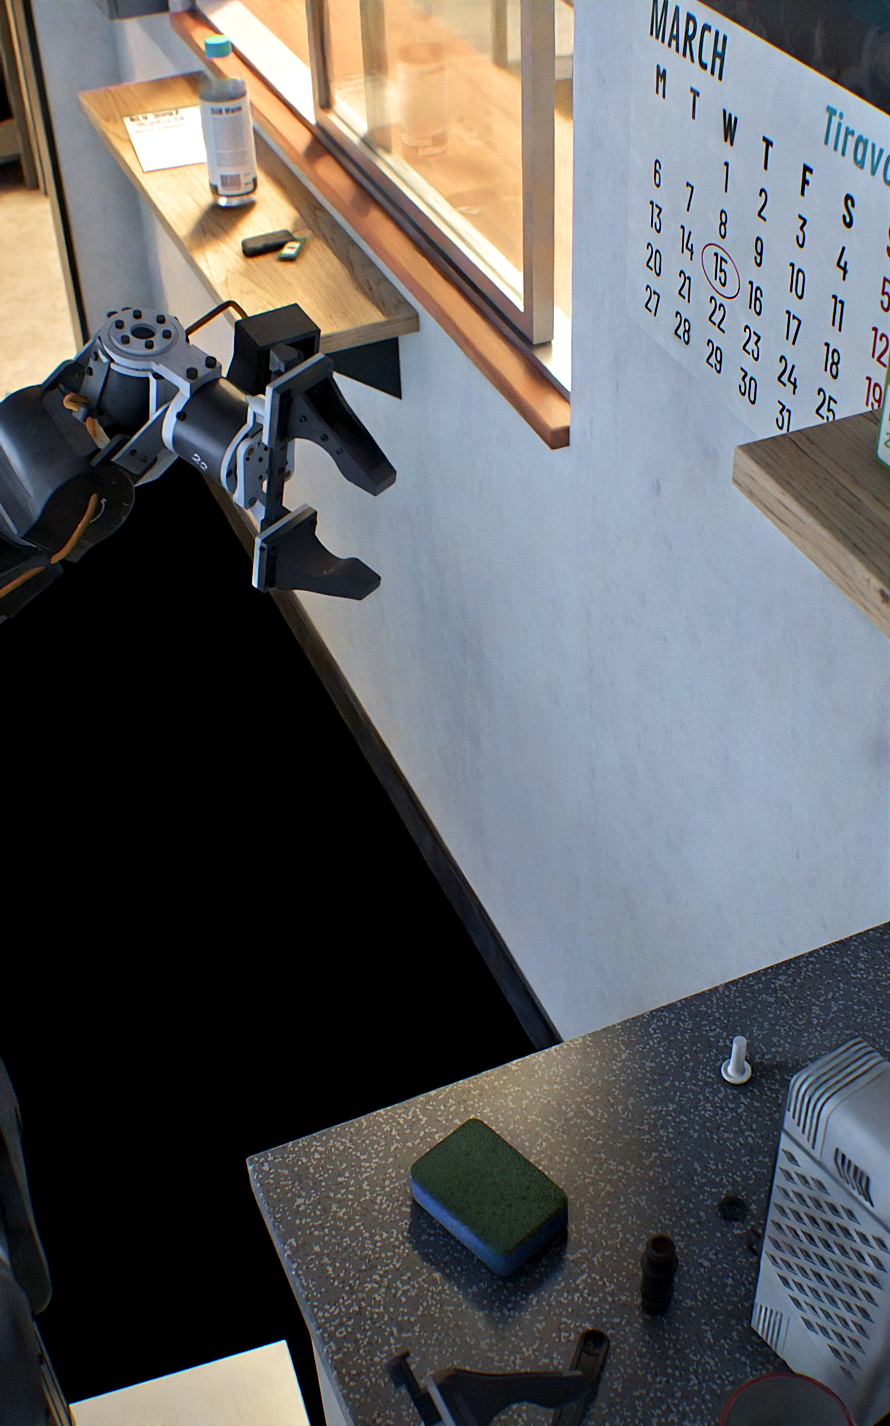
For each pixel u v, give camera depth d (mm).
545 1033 2336
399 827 2745
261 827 2755
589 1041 1282
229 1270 2151
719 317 1354
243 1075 2383
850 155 1125
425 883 2651
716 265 1335
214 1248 2176
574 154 1519
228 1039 2432
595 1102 1240
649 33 1327
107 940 2582
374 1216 1174
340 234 2196
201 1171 2265
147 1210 2221
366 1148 1216
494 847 2359
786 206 1216
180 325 1070
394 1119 1234
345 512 2603
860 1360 982
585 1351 1085
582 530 1748
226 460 1030
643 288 1463
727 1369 1079
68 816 2788
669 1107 1234
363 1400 1071
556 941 2215
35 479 1064
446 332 1902
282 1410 1513
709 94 1270
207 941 2574
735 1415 986
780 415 1309
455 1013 2455
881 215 1112
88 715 2978
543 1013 2344
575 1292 1124
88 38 3205
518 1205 1140
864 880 1394
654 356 1485
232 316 2046
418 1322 1112
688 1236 1153
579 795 1979
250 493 1051
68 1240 2190
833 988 1312
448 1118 1234
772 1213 1000
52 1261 2167
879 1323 947
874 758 1325
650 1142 1212
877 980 1316
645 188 1408
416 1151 1213
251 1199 2230
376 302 2051
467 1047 2408
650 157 1385
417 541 2296
